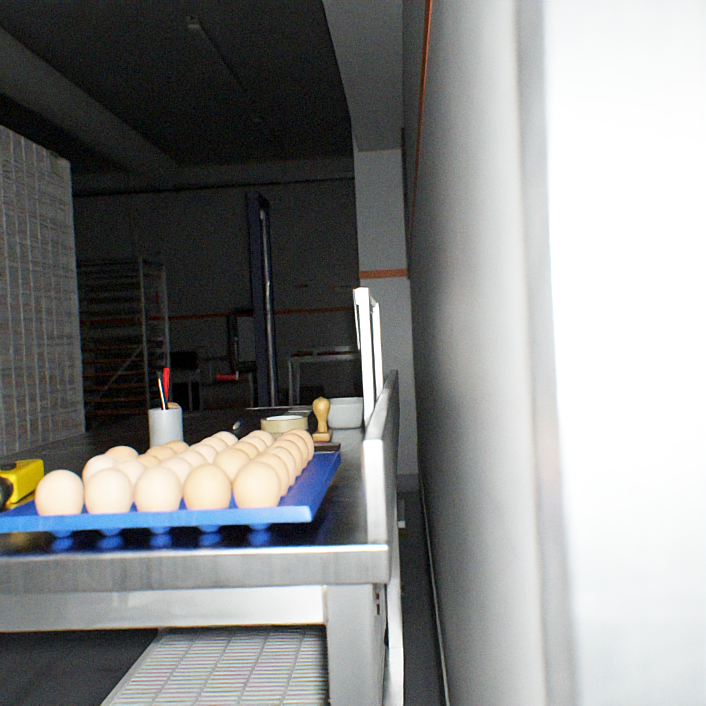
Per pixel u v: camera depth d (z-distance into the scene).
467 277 0.566
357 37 2.955
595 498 0.224
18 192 3.203
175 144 8.710
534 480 0.304
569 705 0.238
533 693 0.337
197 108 7.443
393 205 4.745
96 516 0.642
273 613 0.621
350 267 9.648
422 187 1.473
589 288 0.223
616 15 0.221
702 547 0.222
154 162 8.038
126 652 2.460
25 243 3.251
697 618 0.222
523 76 0.264
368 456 0.592
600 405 0.223
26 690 2.225
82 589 0.612
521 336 0.319
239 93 6.784
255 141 8.742
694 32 0.219
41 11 5.213
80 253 9.913
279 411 1.801
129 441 1.354
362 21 2.810
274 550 0.600
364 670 0.616
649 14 0.220
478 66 0.430
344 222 9.642
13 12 5.212
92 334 9.923
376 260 4.760
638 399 0.222
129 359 7.030
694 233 0.220
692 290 0.220
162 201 9.817
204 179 9.768
